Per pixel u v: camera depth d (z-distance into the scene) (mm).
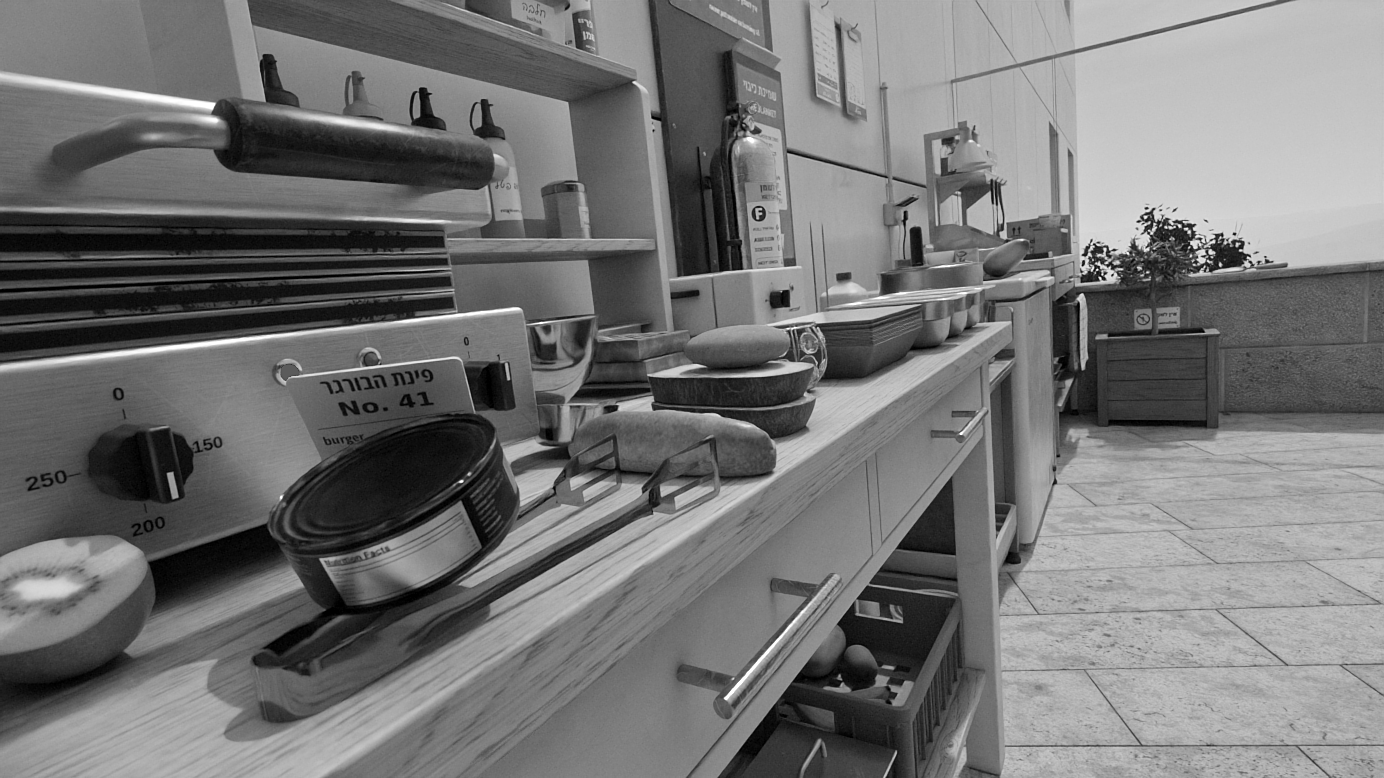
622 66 1101
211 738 200
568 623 256
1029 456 2102
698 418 416
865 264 2783
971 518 1196
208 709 216
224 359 319
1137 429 3452
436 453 273
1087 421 3716
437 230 463
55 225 299
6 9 665
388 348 389
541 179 1263
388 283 431
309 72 909
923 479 833
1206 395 3319
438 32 856
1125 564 2022
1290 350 3407
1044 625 1741
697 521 340
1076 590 1900
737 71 1806
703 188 1697
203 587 325
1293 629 1607
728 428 405
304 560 232
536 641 242
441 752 209
